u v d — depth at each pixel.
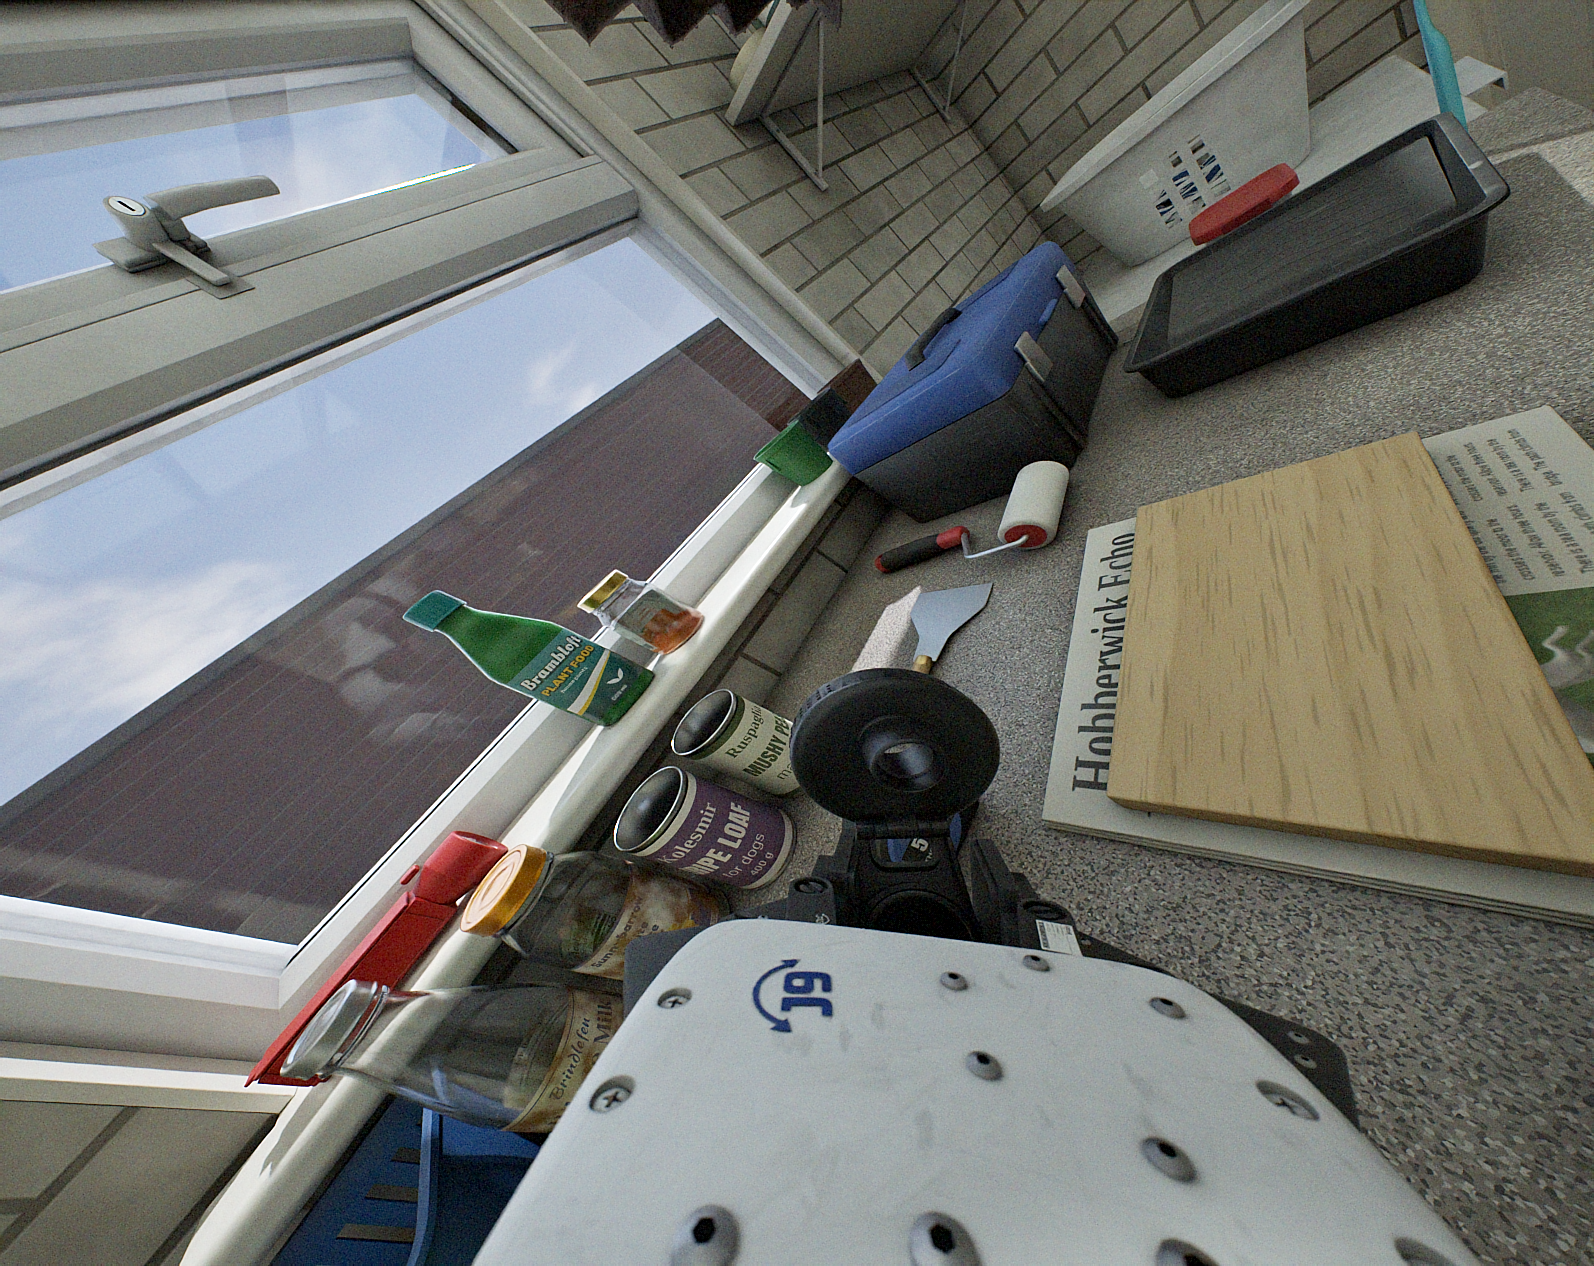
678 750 0.381
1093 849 0.226
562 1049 0.262
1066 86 1.169
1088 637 0.304
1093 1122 0.055
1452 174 0.357
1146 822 0.210
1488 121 0.438
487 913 0.268
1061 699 0.284
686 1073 0.063
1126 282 0.956
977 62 1.185
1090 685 0.278
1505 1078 0.125
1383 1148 0.129
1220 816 0.186
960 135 1.240
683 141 0.686
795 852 0.353
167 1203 0.279
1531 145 0.376
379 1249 0.279
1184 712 0.217
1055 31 1.103
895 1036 0.068
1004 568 0.436
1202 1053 0.067
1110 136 1.078
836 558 0.683
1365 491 0.235
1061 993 0.079
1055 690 0.304
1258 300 0.439
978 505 0.560
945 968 0.086
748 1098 0.059
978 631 0.396
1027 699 0.314
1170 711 0.221
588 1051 0.269
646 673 0.458
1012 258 1.262
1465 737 0.154
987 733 0.157
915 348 0.531
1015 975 0.084
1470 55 0.947
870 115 1.001
